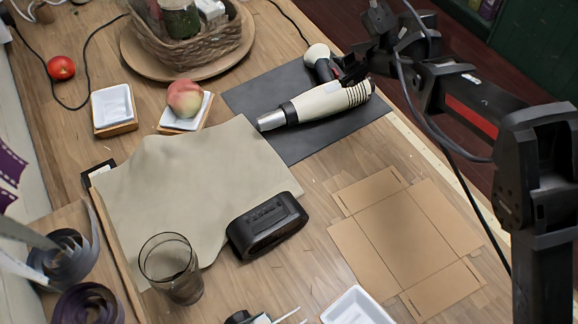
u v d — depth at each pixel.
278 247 0.817
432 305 0.742
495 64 2.339
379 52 0.749
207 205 0.831
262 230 0.766
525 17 2.124
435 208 0.848
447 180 0.886
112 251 0.515
